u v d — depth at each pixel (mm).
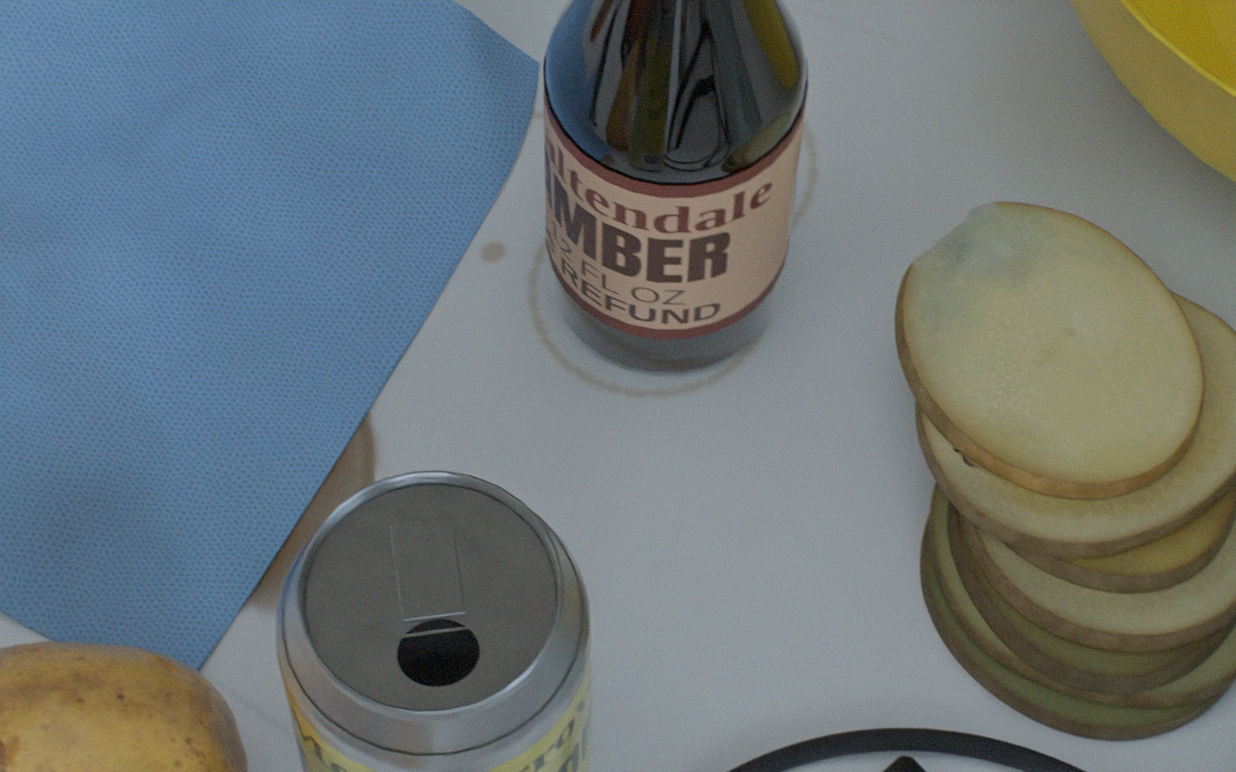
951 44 830
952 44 830
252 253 791
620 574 756
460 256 797
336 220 798
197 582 753
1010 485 732
